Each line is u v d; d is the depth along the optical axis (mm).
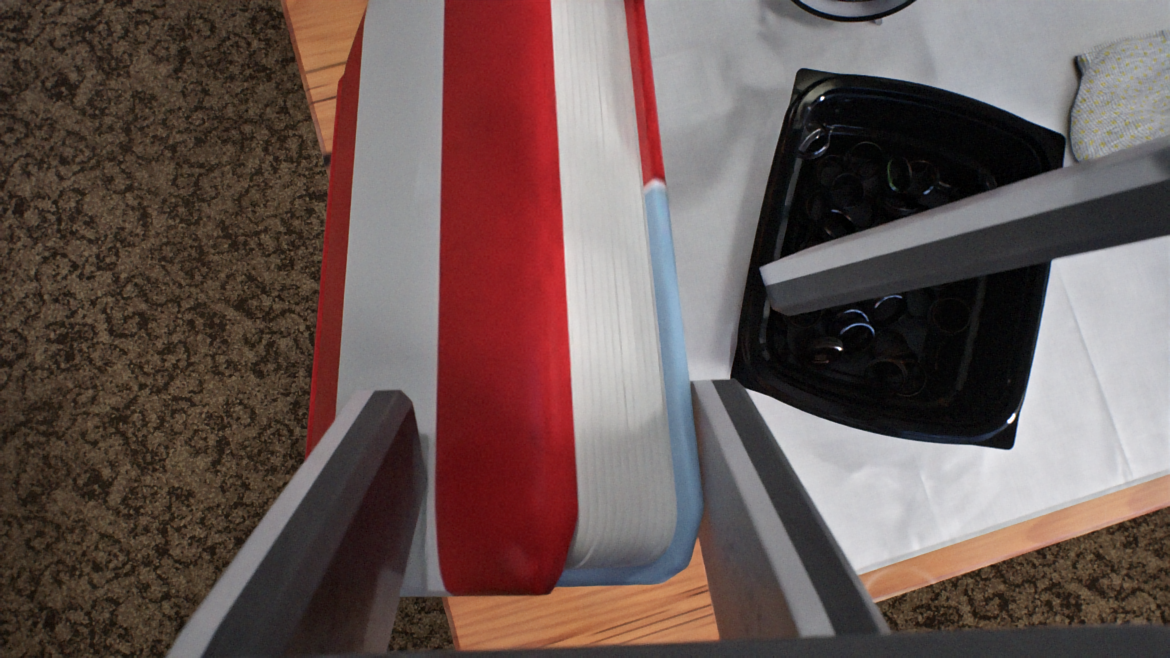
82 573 1103
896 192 407
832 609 57
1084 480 420
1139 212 66
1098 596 1168
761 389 370
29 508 1109
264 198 1175
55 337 1137
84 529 1110
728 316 420
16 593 1096
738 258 424
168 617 1102
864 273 90
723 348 418
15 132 1168
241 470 1129
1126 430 424
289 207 1175
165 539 1113
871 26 443
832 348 409
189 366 1142
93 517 1112
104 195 1164
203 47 1196
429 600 1121
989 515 415
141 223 1162
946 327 419
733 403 95
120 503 1116
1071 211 70
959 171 422
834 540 68
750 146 432
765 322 402
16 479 1113
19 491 1111
